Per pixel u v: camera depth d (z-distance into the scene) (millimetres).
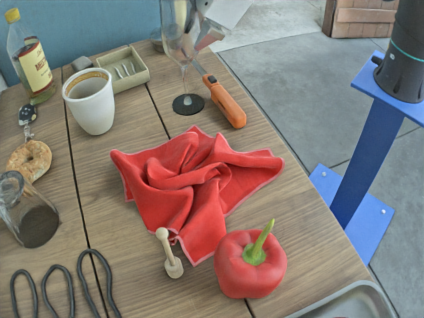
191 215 442
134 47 739
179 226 421
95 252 424
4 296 385
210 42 457
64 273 411
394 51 659
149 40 755
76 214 469
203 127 563
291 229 438
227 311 374
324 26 2196
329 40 2179
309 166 1497
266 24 2326
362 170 975
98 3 700
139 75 630
